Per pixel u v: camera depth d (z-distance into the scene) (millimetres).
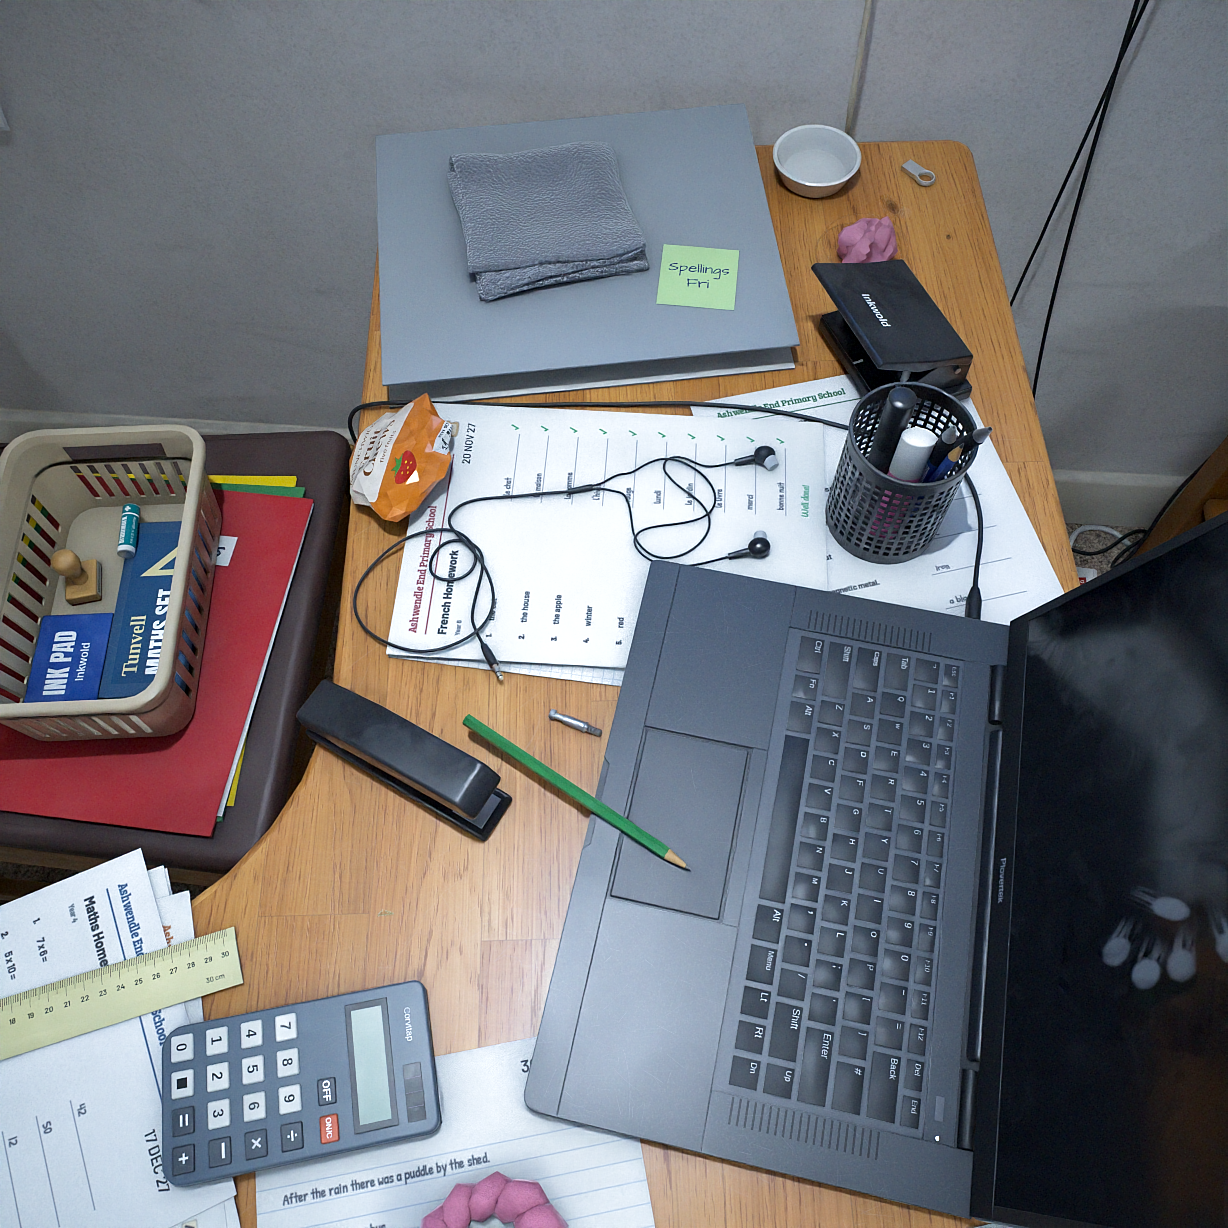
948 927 642
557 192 879
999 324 871
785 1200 591
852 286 800
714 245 868
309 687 1001
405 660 742
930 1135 592
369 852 682
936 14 912
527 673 734
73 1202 586
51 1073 616
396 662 741
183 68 1015
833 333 850
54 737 886
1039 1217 526
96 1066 618
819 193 927
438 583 760
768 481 798
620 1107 600
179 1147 587
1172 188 1046
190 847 868
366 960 652
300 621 961
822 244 913
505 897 668
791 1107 601
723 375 849
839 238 875
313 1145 591
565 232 855
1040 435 822
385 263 863
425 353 826
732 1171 598
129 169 1126
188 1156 585
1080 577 1445
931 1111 598
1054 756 635
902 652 724
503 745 686
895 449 697
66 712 806
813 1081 606
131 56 1008
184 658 912
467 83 1005
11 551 902
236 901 669
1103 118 946
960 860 660
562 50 968
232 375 1414
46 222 1201
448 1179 597
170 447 936
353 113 1044
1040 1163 538
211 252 1221
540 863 677
